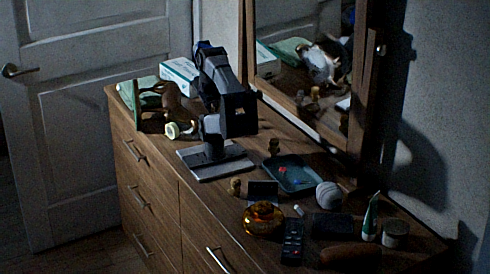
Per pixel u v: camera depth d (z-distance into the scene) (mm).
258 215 1582
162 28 2629
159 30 2625
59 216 2756
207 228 1770
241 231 1616
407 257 1531
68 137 2607
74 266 2717
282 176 1842
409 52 1560
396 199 1758
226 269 1632
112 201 2891
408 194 1705
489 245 674
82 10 2385
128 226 2632
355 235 1608
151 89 2138
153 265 2425
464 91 1424
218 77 1646
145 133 2060
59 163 2637
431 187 1612
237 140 2031
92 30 2454
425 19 1478
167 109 2077
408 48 1560
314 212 1666
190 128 2094
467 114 1434
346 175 1859
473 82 1392
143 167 2195
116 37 2524
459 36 1394
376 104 1735
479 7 1317
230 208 1704
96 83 2570
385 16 1605
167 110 2074
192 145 1997
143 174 2217
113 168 2814
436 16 1442
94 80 2560
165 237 2172
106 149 2746
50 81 2452
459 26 1386
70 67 2465
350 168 1927
